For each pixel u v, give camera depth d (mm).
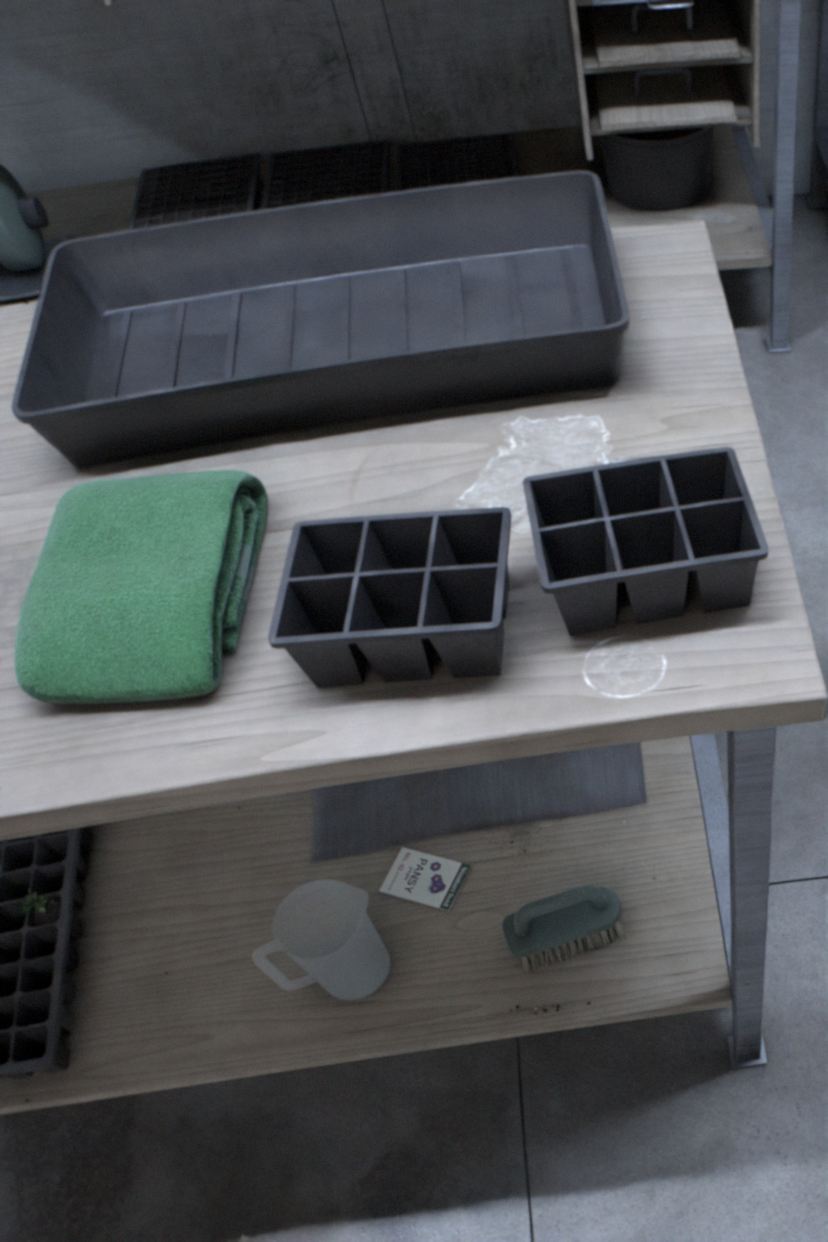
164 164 2045
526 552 750
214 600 692
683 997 1276
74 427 751
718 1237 1368
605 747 1415
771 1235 1370
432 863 1341
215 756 677
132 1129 1414
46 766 675
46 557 683
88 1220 1364
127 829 1367
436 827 1364
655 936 1307
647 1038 1473
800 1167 1405
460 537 703
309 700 696
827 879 1574
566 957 1287
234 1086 1440
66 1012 1242
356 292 880
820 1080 1452
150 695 681
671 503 696
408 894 1323
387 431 806
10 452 803
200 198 1908
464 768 1402
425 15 1886
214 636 691
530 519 684
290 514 768
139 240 832
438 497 774
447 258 897
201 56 1880
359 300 875
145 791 668
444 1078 1447
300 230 853
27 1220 1362
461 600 689
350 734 684
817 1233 1372
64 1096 1219
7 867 1286
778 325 2024
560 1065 1456
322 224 853
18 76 1847
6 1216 1364
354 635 643
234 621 703
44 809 663
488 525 696
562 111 2091
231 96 1954
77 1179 1385
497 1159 1404
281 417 788
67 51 1827
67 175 2025
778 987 1505
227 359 840
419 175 1959
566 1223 1373
